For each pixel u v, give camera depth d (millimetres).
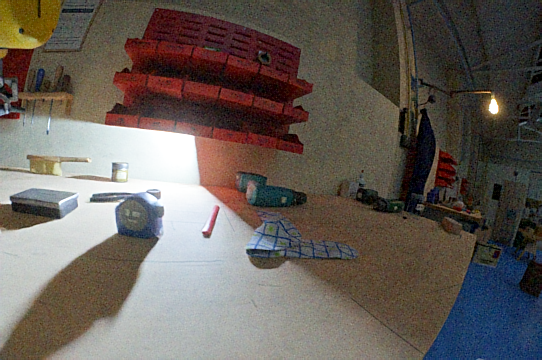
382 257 278
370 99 1004
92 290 100
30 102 285
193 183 671
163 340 89
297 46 733
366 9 1241
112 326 79
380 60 1295
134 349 71
